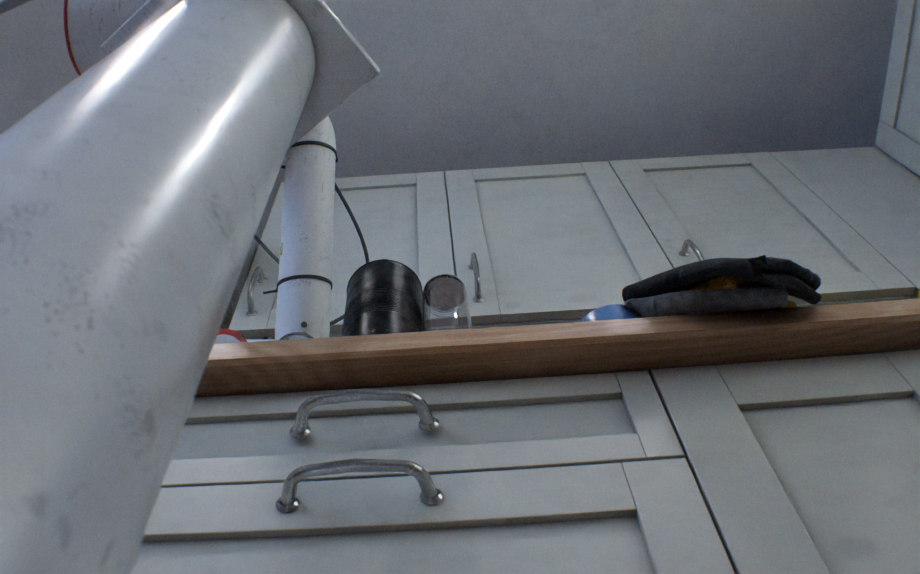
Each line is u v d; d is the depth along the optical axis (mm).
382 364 870
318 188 1218
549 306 1486
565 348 863
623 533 682
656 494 708
